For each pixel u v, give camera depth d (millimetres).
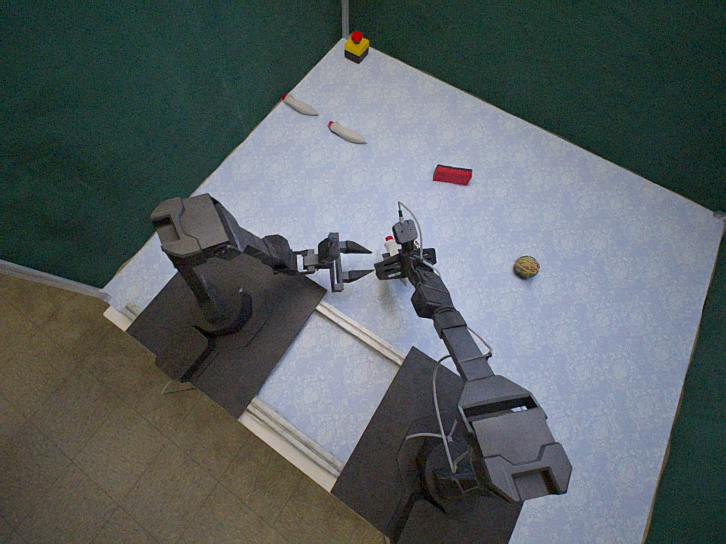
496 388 404
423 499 635
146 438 1412
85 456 1384
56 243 691
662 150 921
